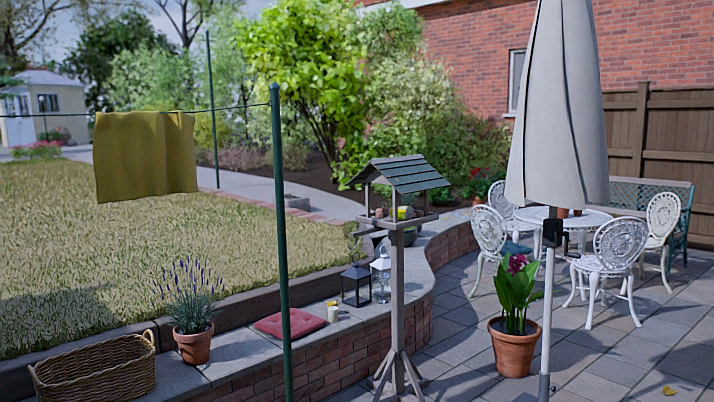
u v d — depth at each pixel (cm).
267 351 263.3
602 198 211.4
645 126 590.9
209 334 248.9
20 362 224.4
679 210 423.4
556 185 206.9
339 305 322.7
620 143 614.5
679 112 563.5
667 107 568.0
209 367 248.1
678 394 285.8
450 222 546.6
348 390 297.3
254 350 264.7
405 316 328.8
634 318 373.5
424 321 348.0
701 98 546.3
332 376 291.3
